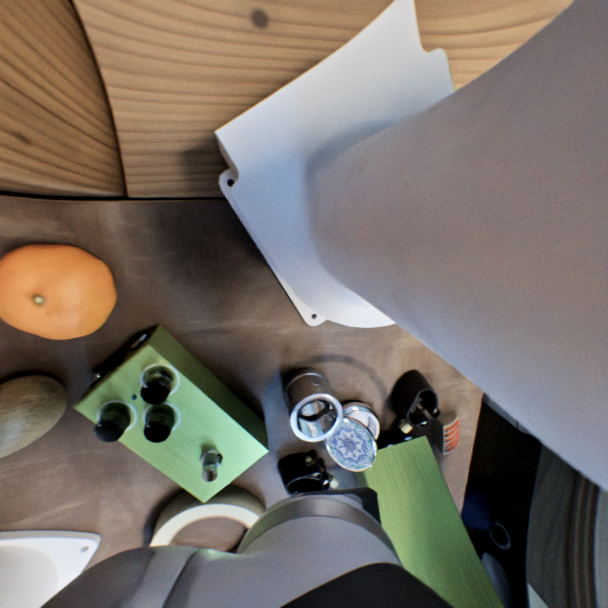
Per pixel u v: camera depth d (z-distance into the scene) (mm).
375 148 112
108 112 215
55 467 277
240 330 271
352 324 204
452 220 59
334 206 133
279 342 280
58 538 291
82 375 258
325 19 219
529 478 911
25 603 279
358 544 116
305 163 171
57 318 196
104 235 232
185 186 232
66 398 245
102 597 86
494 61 246
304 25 218
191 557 99
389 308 104
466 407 339
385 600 88
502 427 838
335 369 298
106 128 208
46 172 140
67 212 224
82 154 172
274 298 268
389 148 98
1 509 280
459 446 353
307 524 127
